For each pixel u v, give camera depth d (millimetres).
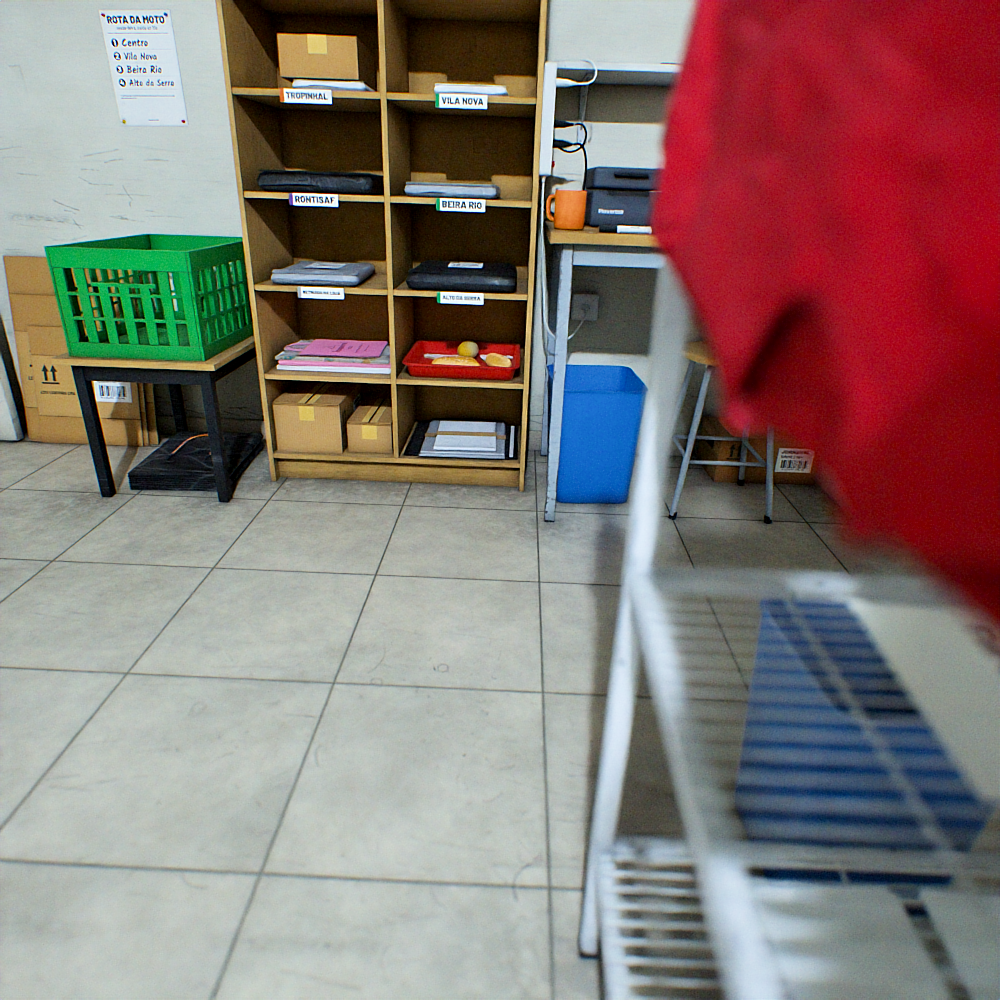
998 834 1038
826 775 787
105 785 1067
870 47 203
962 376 160
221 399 2461
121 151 2131
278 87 2031
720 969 844
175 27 1990
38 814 1014
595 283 2258
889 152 191
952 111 165
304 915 889
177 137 2111
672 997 813
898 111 187
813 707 801
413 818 1031
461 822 1028
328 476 2187
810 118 243
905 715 1001
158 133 2108
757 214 294
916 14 180
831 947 670
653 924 690
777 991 298
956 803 802
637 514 594
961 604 212
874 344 196
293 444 2128
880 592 605
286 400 2090
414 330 2321
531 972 834
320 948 851
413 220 2176
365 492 2107
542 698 1284
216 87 2051
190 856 960
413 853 977
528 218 2164
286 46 1708
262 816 1025
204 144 2117
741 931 323
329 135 2081
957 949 673
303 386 2237
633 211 1848
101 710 1216
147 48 2013
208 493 2063
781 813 897
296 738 1171
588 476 2041
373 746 1160
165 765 1107
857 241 206
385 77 1693
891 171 190
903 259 184
